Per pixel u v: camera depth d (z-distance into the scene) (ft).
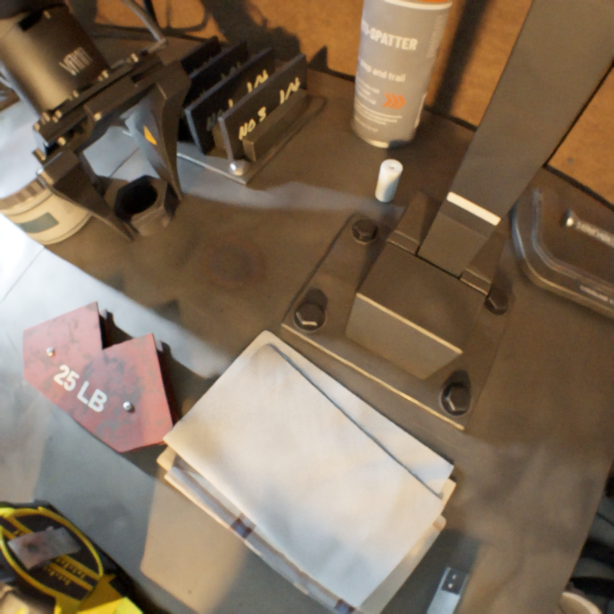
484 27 0.833
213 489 0.633
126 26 1.553
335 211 0.911
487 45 0.877
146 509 0.633
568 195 0.957
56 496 0.631
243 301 0.813
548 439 0.680
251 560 0.600
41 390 0.671
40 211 0.759
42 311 0.805
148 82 0.521
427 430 0.699
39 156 0.632
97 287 0.830
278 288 0.825
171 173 0.797
